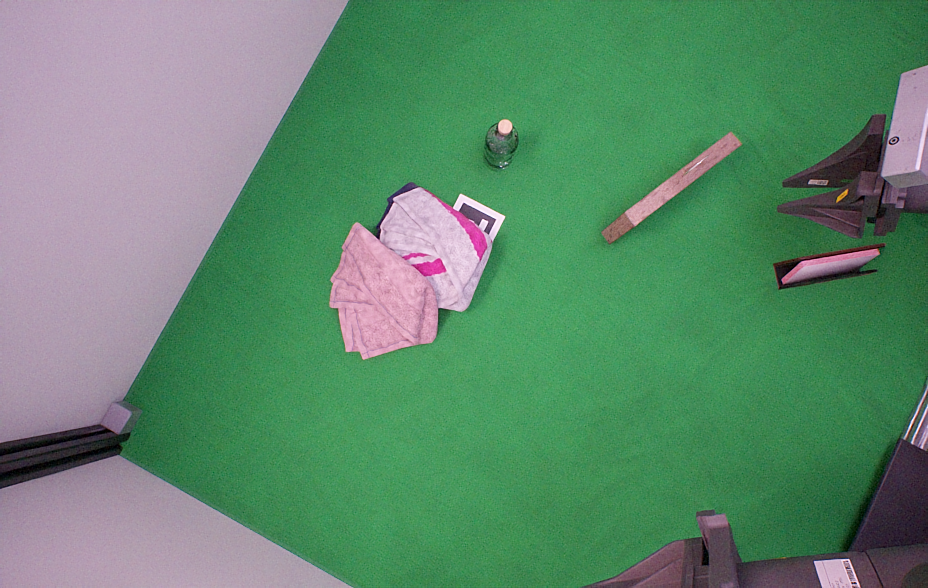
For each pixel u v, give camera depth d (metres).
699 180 0.752
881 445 0.720
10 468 0.532
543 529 0.713
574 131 0.759
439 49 0.770
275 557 0.679
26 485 0.561
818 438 0.721
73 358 0.591
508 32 0.772
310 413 0.727
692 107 0.761
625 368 0.730
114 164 0.511
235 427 0.726
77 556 0.499
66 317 0.550
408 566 0.709
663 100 0.762
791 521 0.712
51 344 0.549
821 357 0.730
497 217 0.748
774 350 0.731
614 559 0.709
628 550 0.710
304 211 0.751
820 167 0.584
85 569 0.488
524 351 0.733
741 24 0.771
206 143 0.627
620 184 0.752
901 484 0.690
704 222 0.747
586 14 0.773
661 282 0.740
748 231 0.746
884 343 0.732
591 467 0.719
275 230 0.748
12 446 0.553
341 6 0.765
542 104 0.762
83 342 0.594
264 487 0.719
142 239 0.603
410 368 0.731
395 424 0.725
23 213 0.445
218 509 0.717
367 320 0.717
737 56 0.767
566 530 0.712
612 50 0.769
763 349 0.732
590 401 0.727
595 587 0.366
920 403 0.717
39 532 0.504
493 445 0.722
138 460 0.723
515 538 0.712
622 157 0.755
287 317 0.738
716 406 0.725
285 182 0.754
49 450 0.580
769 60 0.766
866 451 0.720
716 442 0.721
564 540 0.711
